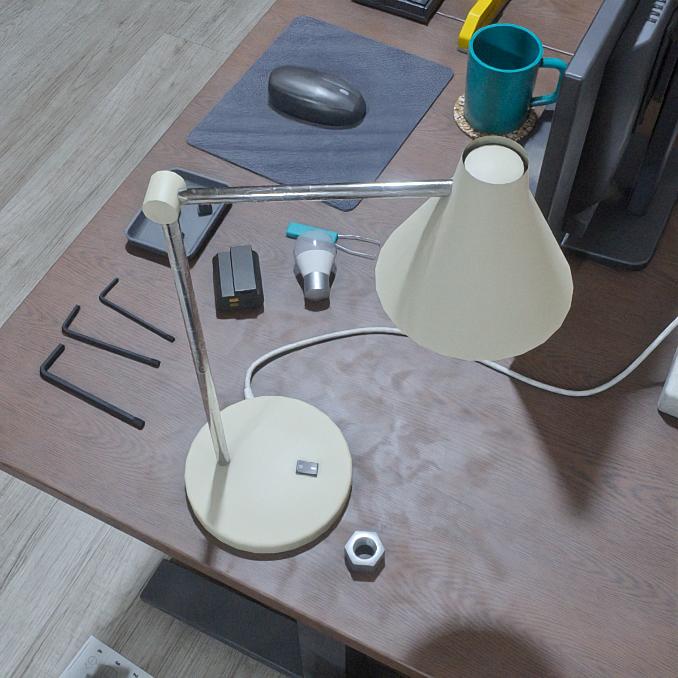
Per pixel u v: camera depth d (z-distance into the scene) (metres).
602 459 0.896
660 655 0.797
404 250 0.588
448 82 1.173
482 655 0.798
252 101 1.154
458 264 0.556
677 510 0.867
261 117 1.139
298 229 1.040
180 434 0.913
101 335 0.975
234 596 1.546
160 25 2.371
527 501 0.873
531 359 0.956
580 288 1.003
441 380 0.943
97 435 0.912
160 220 0.588
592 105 0.762
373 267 1.020
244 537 0.838
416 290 0.579
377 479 0.886
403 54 1.199
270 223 1.054
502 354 0.582
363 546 0.851
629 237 1.024
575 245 1.018
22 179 2.094
